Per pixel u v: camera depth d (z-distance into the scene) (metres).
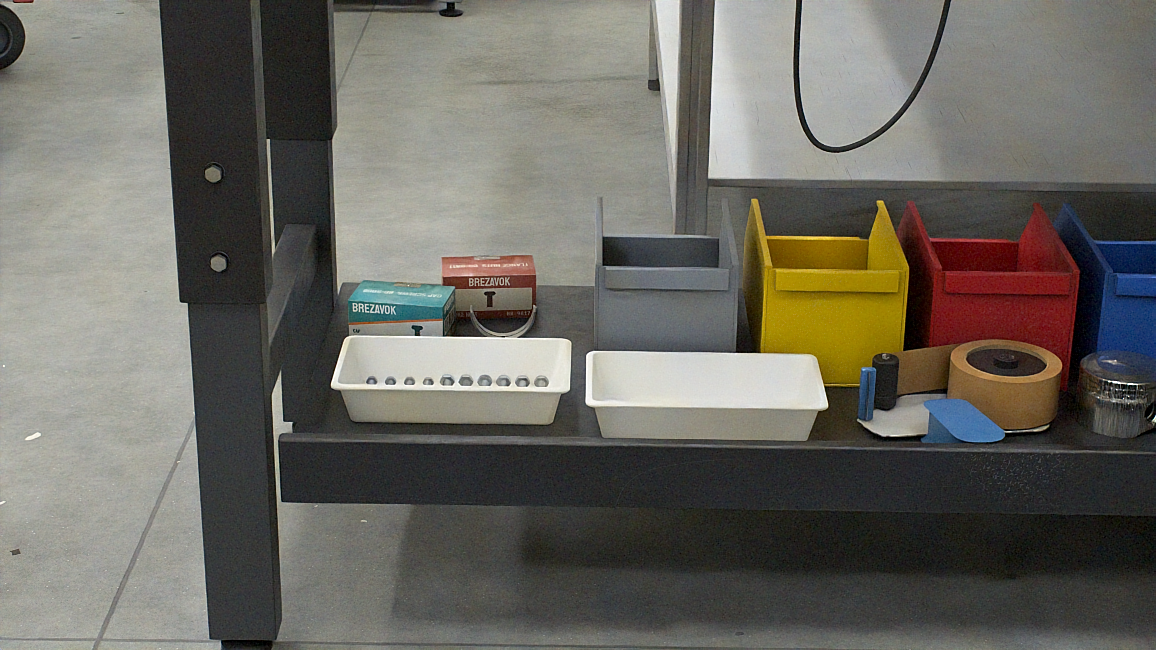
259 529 1.874
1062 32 3.221
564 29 4.143
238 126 1.724
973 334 2.032
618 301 2.022
